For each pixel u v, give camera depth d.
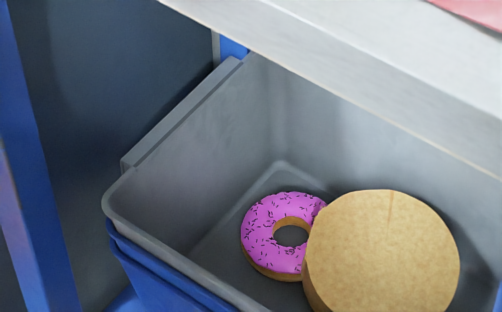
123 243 1.048
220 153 1.173
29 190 1.006
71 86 1.169
